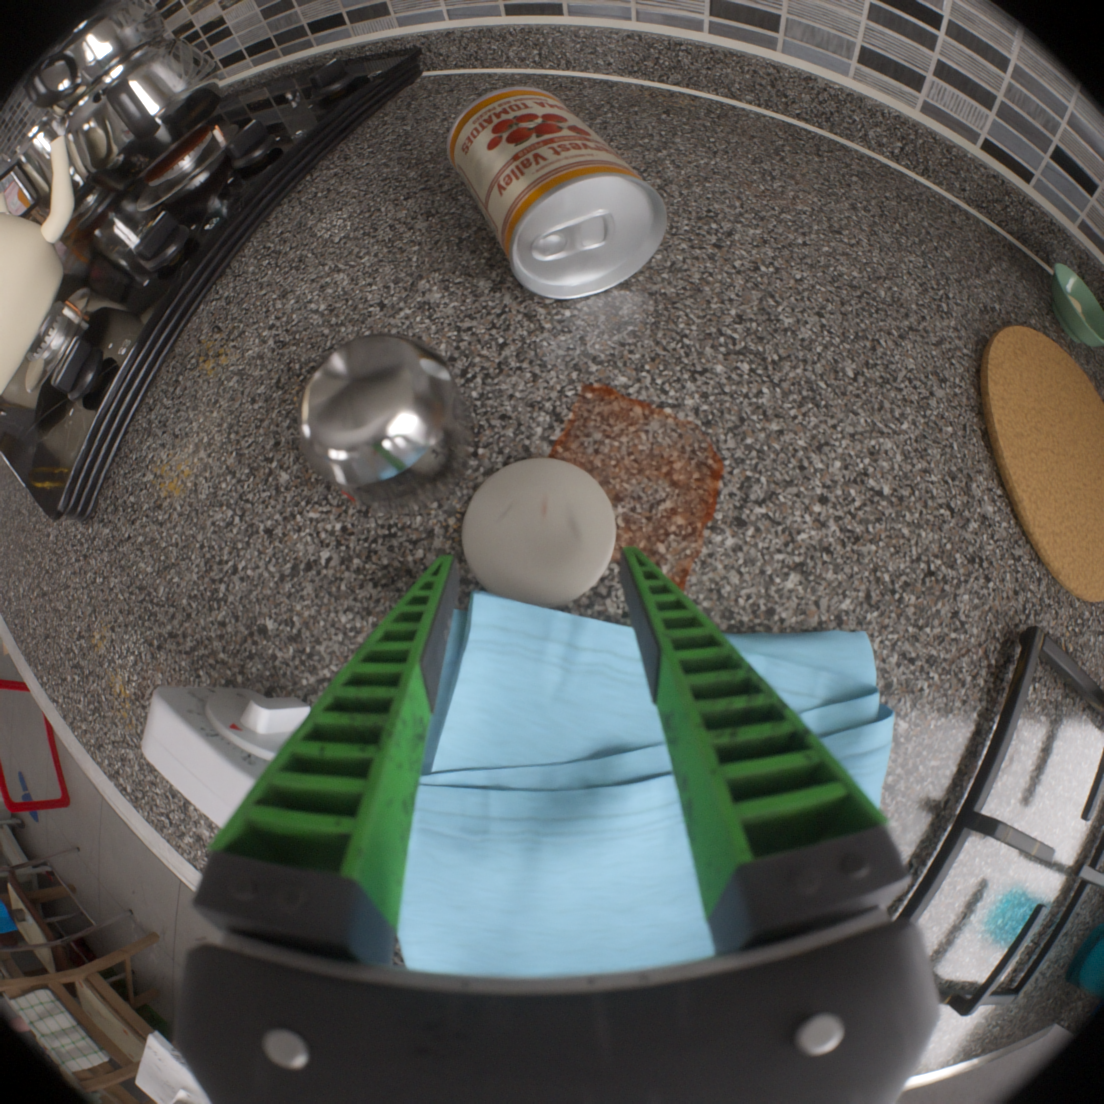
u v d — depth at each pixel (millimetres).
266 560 217
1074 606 166
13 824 1044
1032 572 175
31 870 919
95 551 235
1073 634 163
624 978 54
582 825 160
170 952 978
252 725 154
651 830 160
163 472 237
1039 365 188
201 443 237
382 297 242
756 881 60
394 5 231
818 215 229
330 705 103
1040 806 147
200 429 240
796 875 58
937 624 179
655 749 172
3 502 271
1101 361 189
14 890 616
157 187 273
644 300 224
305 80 286
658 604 139
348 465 168
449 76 306
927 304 211
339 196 271
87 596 229
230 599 215
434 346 230
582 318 225
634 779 167
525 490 201
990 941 131
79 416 213
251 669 207
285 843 74
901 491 192
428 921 161
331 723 96
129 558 229
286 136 251
